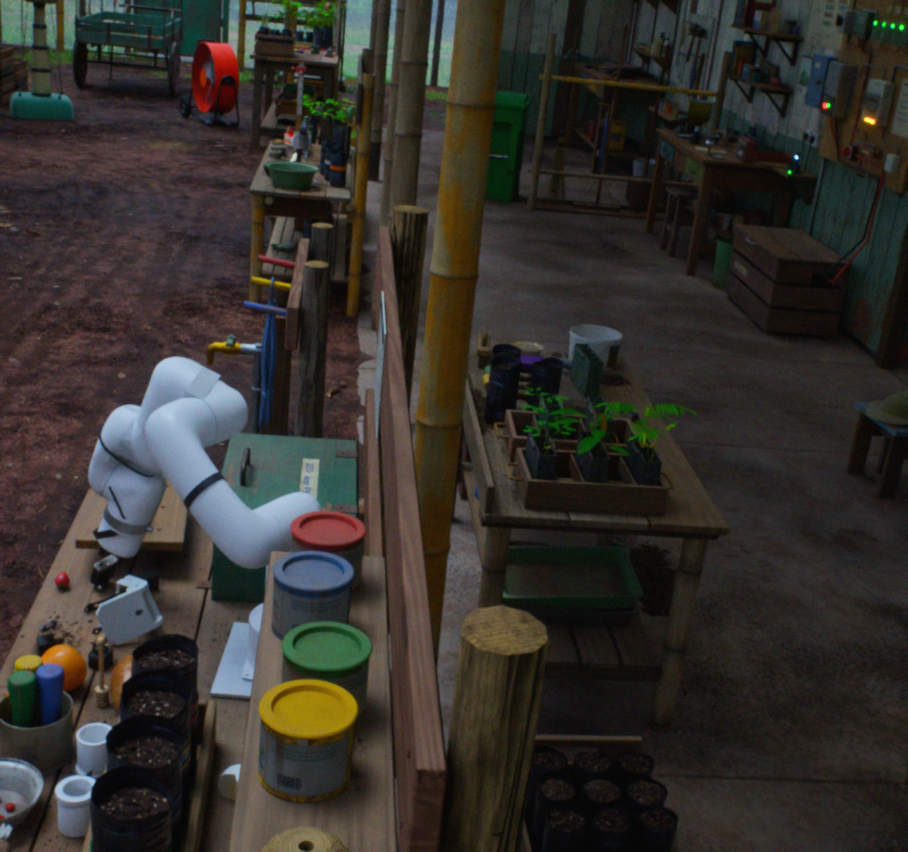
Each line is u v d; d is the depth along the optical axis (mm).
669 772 3035
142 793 1344
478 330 6377
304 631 1328
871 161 6663
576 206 9693
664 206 9100
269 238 7686
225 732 1732
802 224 7712
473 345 4069
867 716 3362
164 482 1974
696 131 8330
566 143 12920
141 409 1879
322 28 11688
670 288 7645
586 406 3304
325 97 10716
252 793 1191
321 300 2396
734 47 8721
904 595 4063
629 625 3278
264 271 6267
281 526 1729
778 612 3863
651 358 6234
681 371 6084
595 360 3693
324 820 1165
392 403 1393
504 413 3379
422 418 2590
